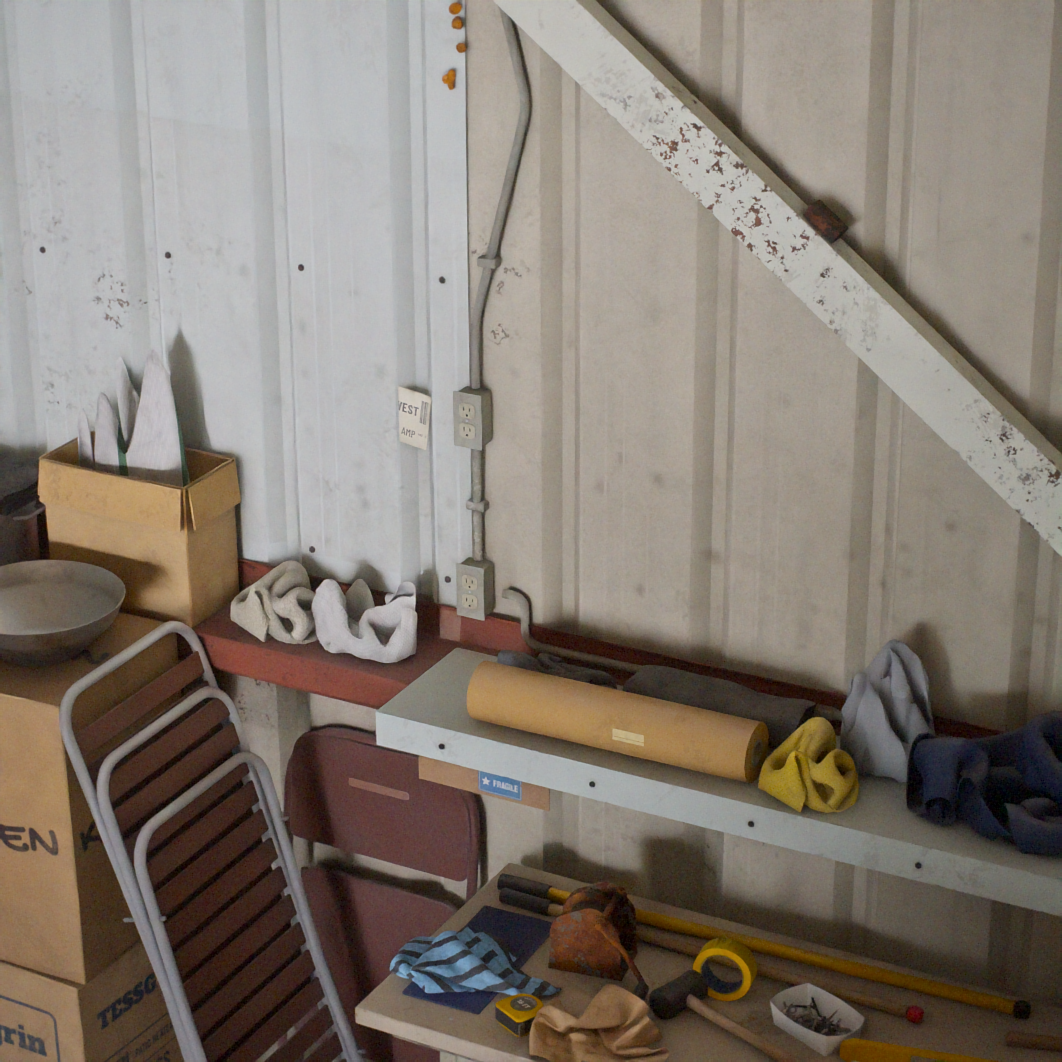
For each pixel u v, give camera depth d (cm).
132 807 510.3
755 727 476.0
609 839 533.8
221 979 526.4
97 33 521.5
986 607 475.9
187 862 526.1
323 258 515.8
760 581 496.0
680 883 528.8
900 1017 489.3
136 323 544.1
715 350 486.7
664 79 461.0
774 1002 488.1
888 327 455.9
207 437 544.2
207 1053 520.6
